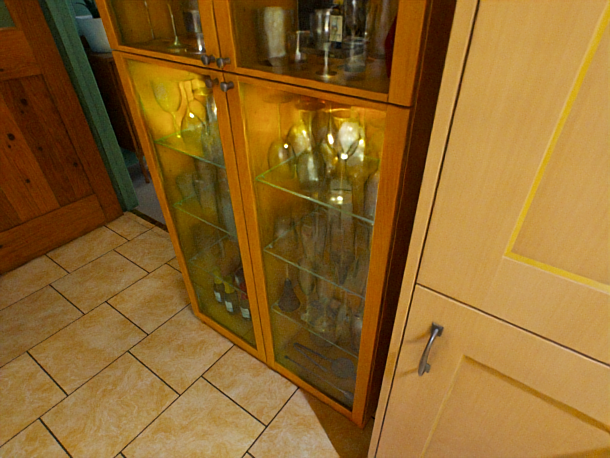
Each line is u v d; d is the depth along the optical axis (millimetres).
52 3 1605
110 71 2082
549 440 528
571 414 481
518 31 304
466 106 357
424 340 564
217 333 1515
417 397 651
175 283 1752
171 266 1852
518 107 331
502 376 518
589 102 306
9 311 1610
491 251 420
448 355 550
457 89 354
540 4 287
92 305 1638
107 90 2203
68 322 1560
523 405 522
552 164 345
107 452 1146
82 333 1514
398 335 591
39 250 1887
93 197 2019
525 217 385
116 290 1714
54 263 1867
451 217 428
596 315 387
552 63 301
